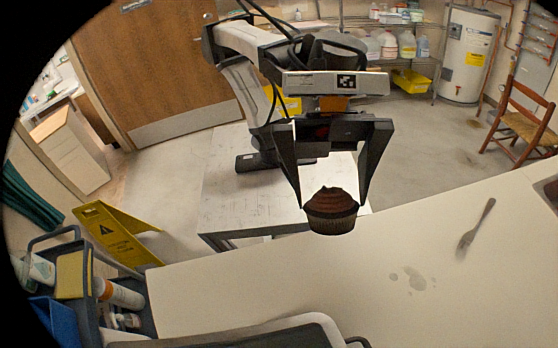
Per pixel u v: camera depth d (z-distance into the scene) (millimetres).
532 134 1444
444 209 568
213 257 513
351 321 423
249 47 358
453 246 508
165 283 471
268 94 2207
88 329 406
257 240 1522
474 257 488
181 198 1746
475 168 1832
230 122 2279
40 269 453
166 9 1149
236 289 468
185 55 1562
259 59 348
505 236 512
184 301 448
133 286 852
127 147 2087
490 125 2197
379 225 550
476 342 370
